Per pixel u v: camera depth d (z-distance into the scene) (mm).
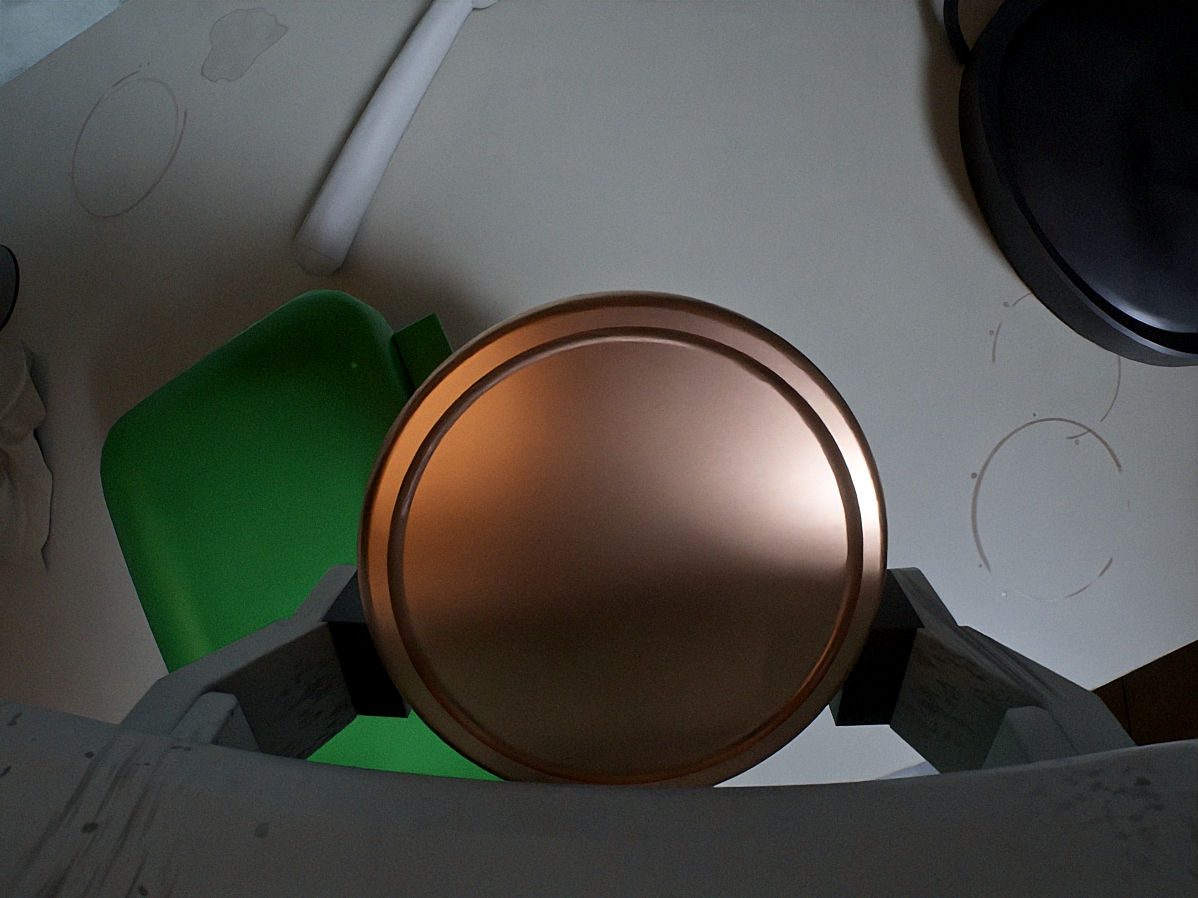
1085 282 197
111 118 269
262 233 255
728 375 68
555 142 238
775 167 227
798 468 70
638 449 69
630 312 65
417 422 65
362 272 248
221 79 259
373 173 234
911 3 219
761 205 228
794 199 227
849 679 82
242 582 188
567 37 237
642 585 71
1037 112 198
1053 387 214
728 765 73
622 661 72
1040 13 198
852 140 223
